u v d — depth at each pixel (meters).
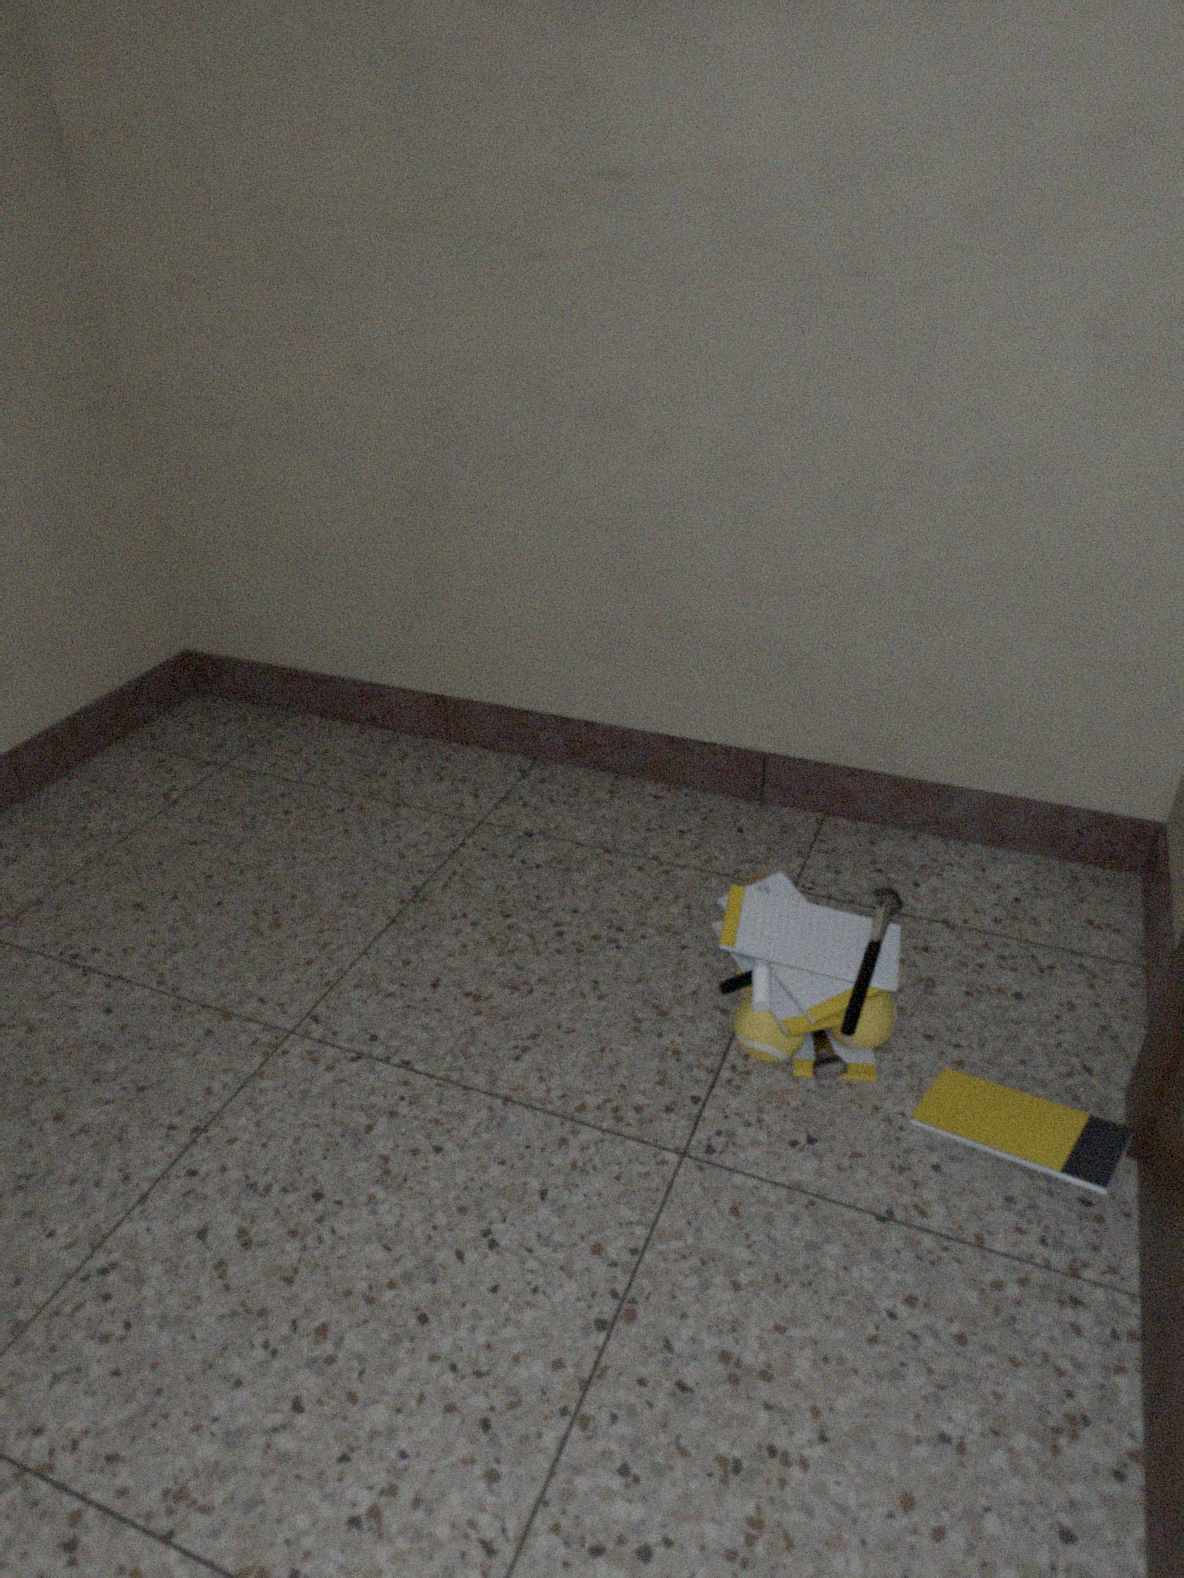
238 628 1.588
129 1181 0.894
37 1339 0.778
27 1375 0.755
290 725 1.580
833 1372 0.748
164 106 1.226
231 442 1.425
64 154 1.299
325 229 1.226
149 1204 0.875
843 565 1.193
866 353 1.075
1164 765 1.168
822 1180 0.884
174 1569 0.651
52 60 1.249
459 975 1.106
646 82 1.029
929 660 1.210
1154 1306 0.740
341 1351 0.766
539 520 1.309
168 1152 0.919
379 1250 0.835
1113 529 1.070
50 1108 0.963
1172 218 0.929
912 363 1.064
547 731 1.453
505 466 1.290
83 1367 0.759
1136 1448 0.702
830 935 0.980
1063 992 1.070
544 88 1.066
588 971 1.108
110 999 1.084
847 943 0.975
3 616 1.343
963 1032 1.025
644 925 1.170
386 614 1.470
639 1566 0.649
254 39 1.149
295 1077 0.990
